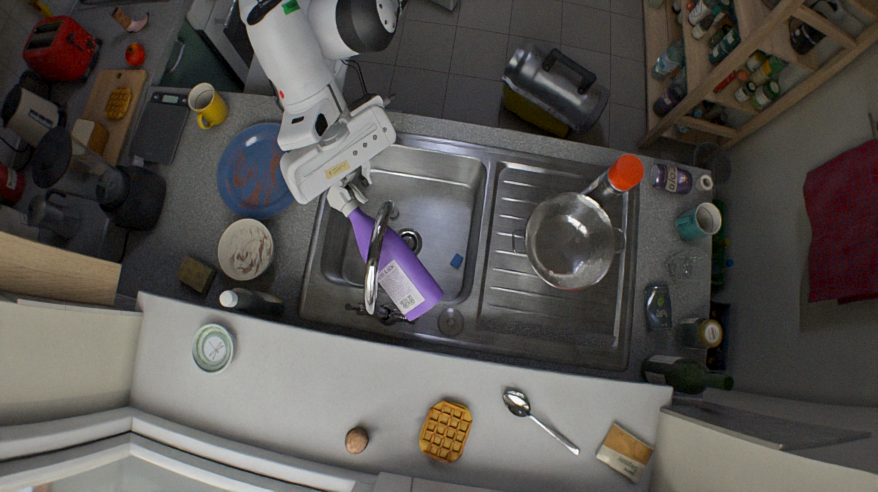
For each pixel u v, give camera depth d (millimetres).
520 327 990
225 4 1419
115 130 1077
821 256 1106
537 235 1011
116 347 698
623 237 930
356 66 2135
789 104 1376
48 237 1032
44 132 1026
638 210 1042
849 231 990
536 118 1962
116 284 743
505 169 1070
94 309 633
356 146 655
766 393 1360
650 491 704
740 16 1213
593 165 1065
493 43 2163
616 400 748
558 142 1081
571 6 2217
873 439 392
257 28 489
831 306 1102
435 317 993
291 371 758
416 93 2103
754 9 1223
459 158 1088
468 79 2119
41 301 512
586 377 758
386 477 662
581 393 751
